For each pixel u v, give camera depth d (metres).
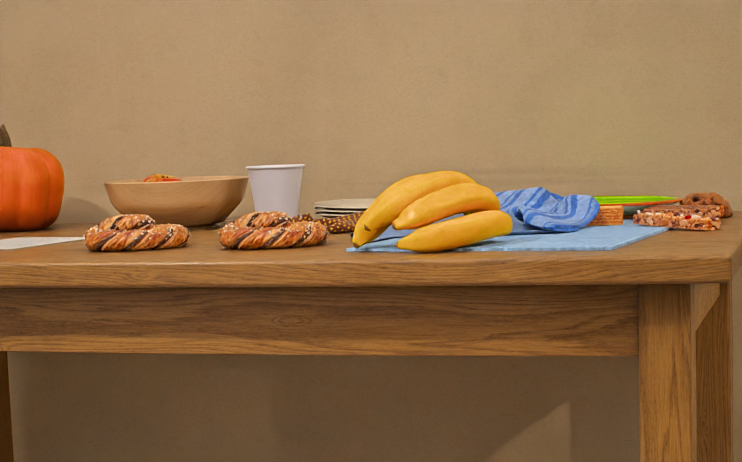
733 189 2.574
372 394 2.766
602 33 2.617
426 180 1.966
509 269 1.829
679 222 2.148
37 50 2.900
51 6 2.887
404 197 1.948
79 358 2.917
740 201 2.572
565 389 2.673
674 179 2.600
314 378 2.793
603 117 2.625
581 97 2.633
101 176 2.880
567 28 2.632
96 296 2.045
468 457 2.726
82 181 2.891
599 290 1.867
